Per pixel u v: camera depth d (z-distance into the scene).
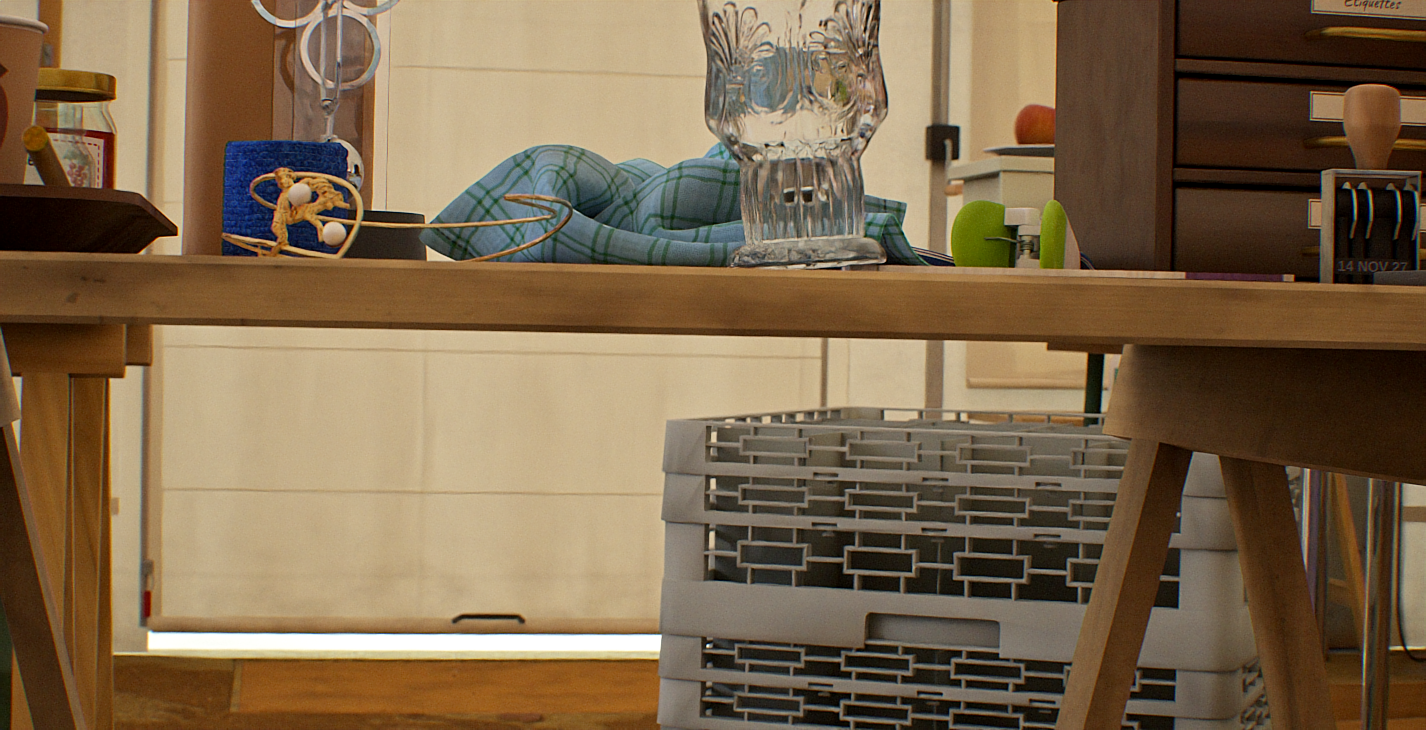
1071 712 1.369
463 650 5.422
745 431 2.167
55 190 0.774
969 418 5.384
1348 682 5.142
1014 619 1.966
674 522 2.082
